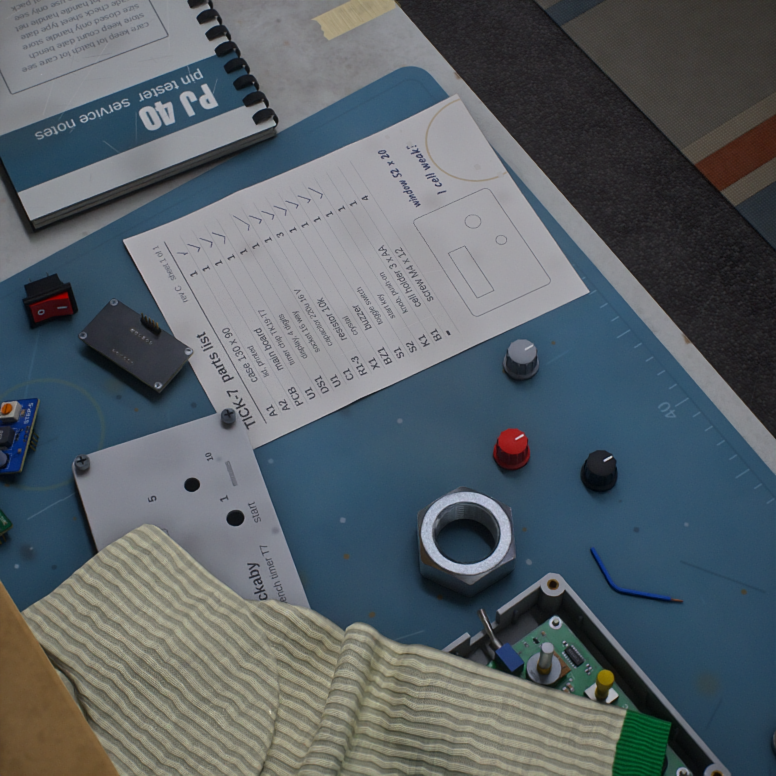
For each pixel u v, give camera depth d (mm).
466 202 1067
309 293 1037
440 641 939
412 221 1061
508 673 910
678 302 2074
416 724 891
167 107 1090
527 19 2272
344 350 1019
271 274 1044
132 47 1112
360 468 986
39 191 1061
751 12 2270
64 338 1026
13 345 1025
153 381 1002
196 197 1071
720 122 2190
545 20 2271
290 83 1113
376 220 1062
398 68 1118
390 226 1060
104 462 976
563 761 878
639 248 2110
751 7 2273
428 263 1047
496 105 2209
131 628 912
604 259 1051
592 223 2127
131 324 1019
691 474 983
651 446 991
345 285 1041
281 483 982
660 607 946
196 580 931
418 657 899
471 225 1060
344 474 984
